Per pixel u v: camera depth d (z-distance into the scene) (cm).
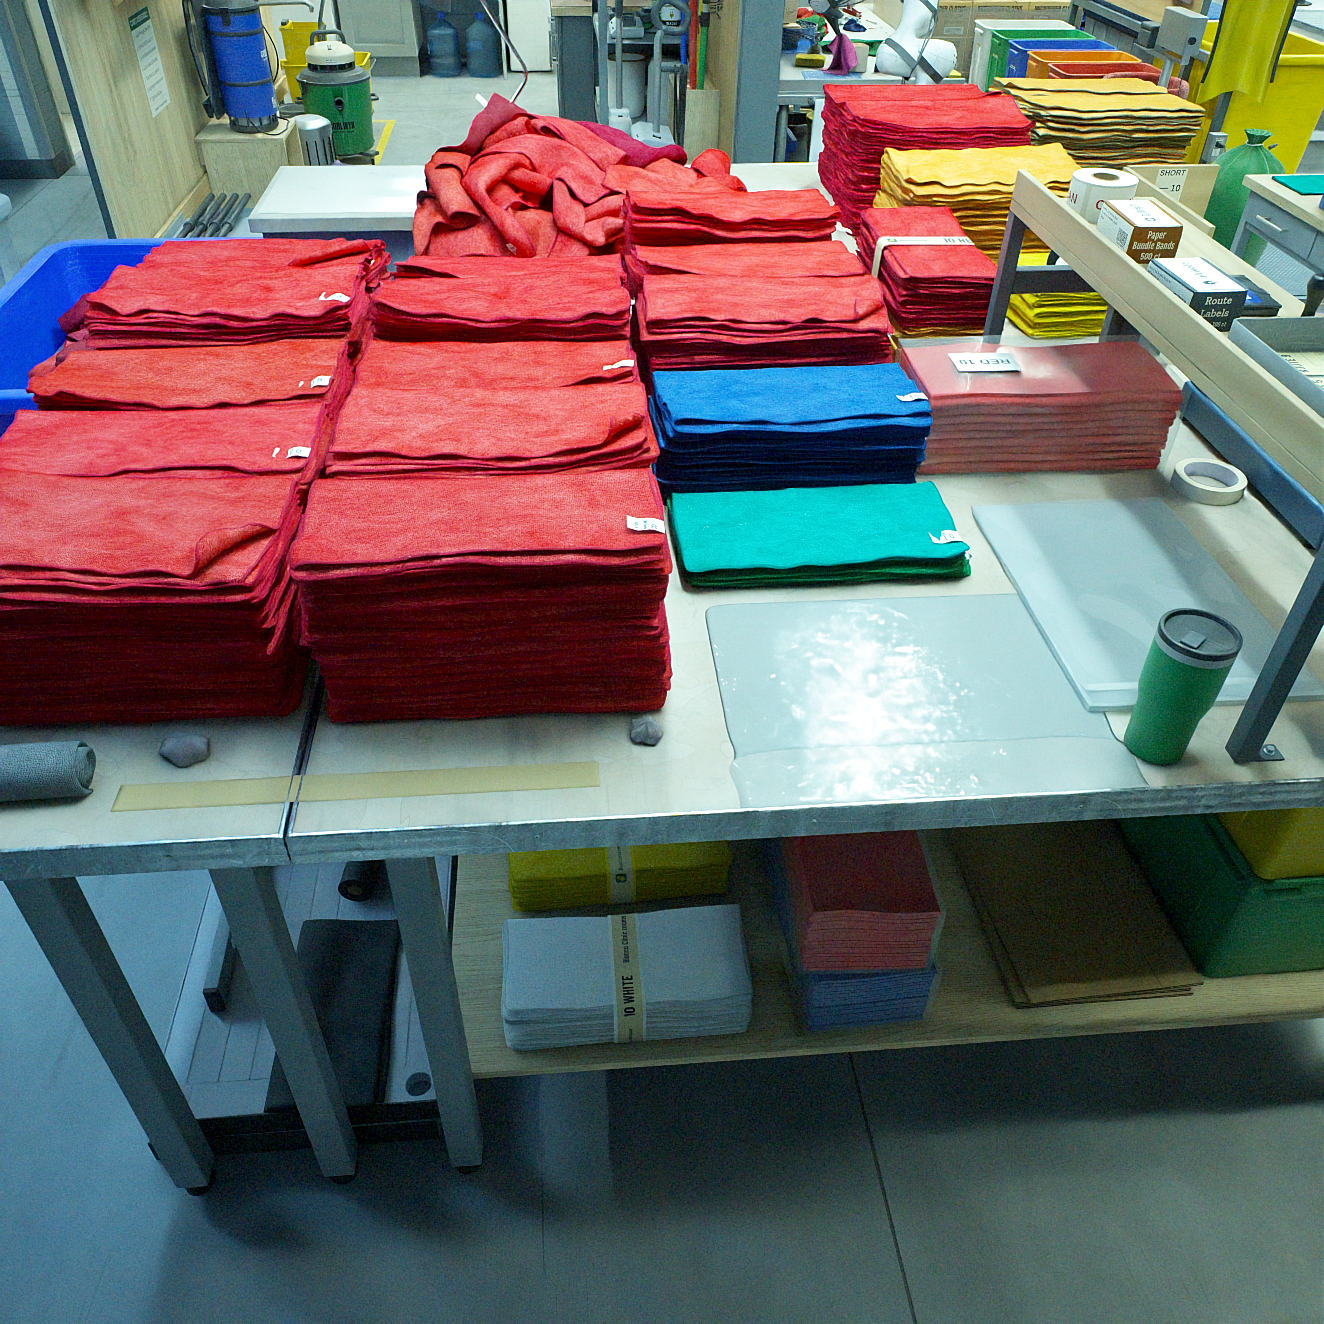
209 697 125.8
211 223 433.6
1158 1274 168.0
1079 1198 176.7
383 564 113.9
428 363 159.4
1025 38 607.2
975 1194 177.0
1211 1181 179.2
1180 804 122.7
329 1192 175.7
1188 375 130.0
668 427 158.4
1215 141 512.9
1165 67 446.3
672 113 481.3
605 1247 169.8
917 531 153.6
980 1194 177.0
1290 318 128.9
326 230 268.5
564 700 128.1
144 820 115.2
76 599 114.4
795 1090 190.4
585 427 138.7
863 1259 169.0
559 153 237.6
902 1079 192.3
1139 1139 184.5
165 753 120.9
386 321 166.2
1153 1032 200.2
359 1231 171.1
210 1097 176.1
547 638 120.6
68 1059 192.9
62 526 120.5
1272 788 122.2
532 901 190.3
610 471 129.5
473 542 115.7
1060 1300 164.9
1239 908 172.6
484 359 160.3
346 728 126.5
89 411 145.0
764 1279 166.6
